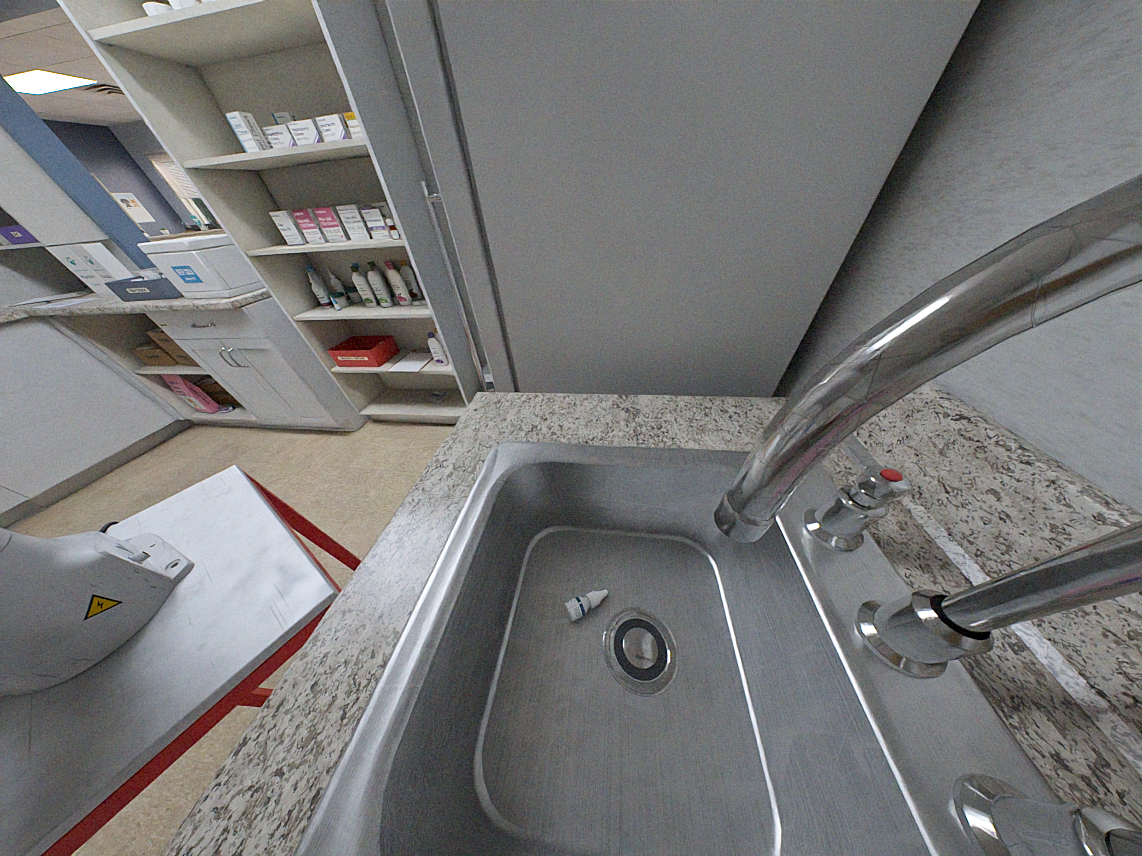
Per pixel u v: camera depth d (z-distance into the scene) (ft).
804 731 0.811
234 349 5.167
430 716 0.776
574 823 0.878
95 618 1.060
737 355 1.743
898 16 0.914
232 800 0.614
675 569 1.426
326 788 0.609
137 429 6.401
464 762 0.929
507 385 2.138
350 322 6.119
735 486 0.425
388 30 3.390
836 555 0.900
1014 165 0.856
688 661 1.152
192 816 0.601
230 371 5.605
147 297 4.790
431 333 5.154
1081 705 0.630
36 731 0.933
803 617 0.856
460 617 0.921
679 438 1.367
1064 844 0.428
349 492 5.309
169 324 4.976
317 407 5.951
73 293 5.883
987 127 0.925
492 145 1.249
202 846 0.571
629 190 1.290
